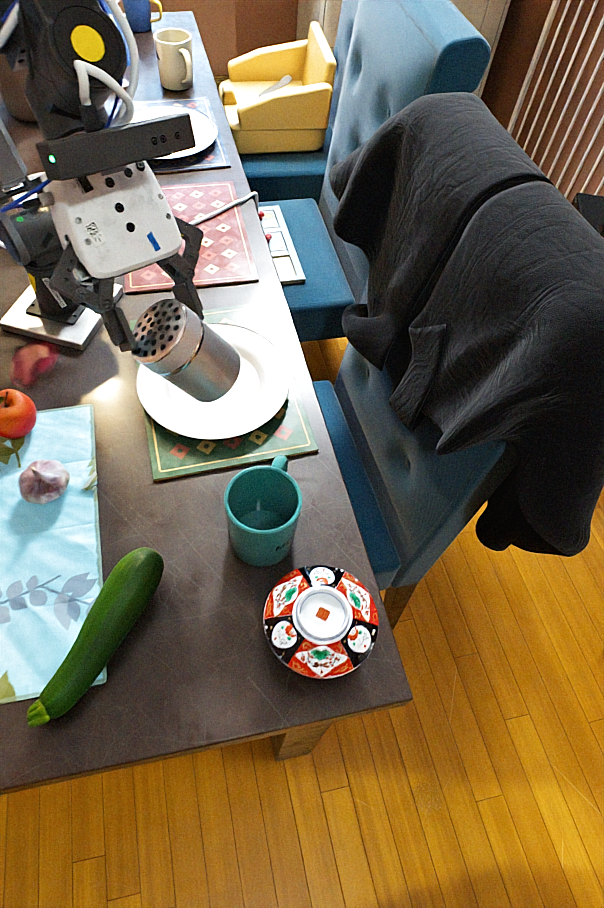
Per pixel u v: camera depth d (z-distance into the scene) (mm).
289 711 570
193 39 1441
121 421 762
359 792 1181
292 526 592
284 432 756
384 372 932
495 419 597
